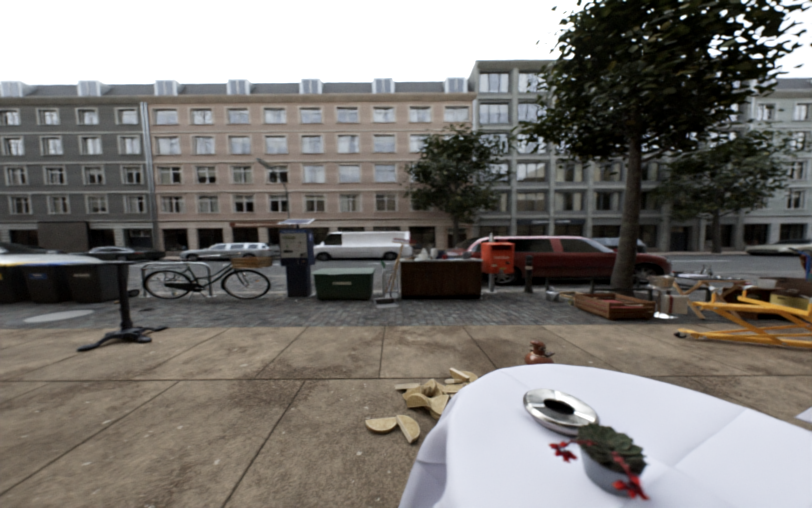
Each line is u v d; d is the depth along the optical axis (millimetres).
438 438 466
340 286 3498
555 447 334
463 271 3507
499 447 397
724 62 2526
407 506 499
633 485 278
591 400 514
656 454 382
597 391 545
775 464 363
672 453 384
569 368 640
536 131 4129
